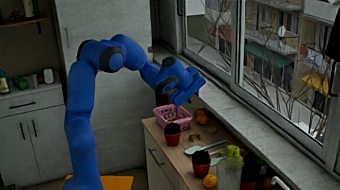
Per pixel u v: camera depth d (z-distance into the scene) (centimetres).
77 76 142.5
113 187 184.0
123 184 185.5
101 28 256.6
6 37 281.3
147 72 178.7
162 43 305.9
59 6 240.0
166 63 170.9
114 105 292.1
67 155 312.1
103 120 296.3
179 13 262.2
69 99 148.3
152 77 176.2
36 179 315.6
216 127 215.7
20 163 303.3
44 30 287.3
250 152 191.8
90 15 249.3
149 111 303.5
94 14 249.7
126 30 262.4
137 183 316.7
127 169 333.4
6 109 275.6
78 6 243.6
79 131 149.8
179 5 258.9
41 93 277.3
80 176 167.0
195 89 191.2
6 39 282.1
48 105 284.1
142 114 303.2
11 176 307.1
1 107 273.6
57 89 279.4
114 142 309.8
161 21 302.2
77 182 169.5
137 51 153.2
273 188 161.9
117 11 253.0
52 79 278.8
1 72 263.0
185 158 190.9
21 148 296.5
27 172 309.6
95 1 244.9
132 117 302.2
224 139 204.0
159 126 220.9
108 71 143.4
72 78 143.5
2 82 267.0
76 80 143.2
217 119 223.2
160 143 204.7
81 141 149.1
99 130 300.1
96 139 303.6
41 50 295.5
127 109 297.1
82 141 149.1
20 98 274.4
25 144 295.7
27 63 297.8
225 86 222.5
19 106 273.8
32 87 278.5
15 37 283.4
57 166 314.9
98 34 258.3
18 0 268.6
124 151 317.1
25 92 272.1
